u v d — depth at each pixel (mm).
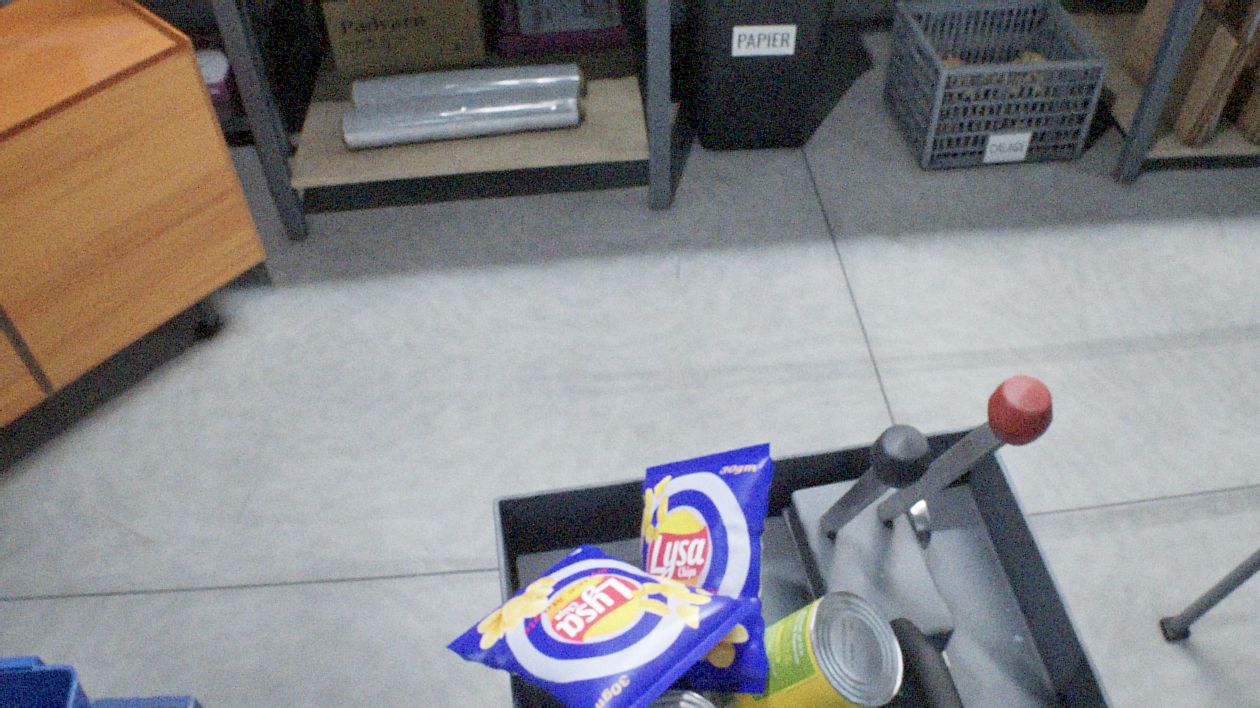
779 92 2193
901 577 708
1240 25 2215
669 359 1892
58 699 1121
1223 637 1488
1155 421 1780
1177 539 1611
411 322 1961
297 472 1723
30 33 1584
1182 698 1424
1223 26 2055
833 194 2212
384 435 1777
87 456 1744
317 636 1515
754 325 1948
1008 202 2196
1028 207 2185
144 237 1639
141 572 1585
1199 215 2173
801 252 2086
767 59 2123
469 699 1449
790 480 784
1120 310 1971
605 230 2135
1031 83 2128
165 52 1497
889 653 630
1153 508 1654
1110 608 1530
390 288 2026
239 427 1789
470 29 2227
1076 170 2277
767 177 2252
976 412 1800
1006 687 702
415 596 1563
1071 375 1857
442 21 2202
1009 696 697
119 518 1655
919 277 2035
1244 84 2215
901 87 2329
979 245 2100
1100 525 1634
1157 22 2278
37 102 1437
